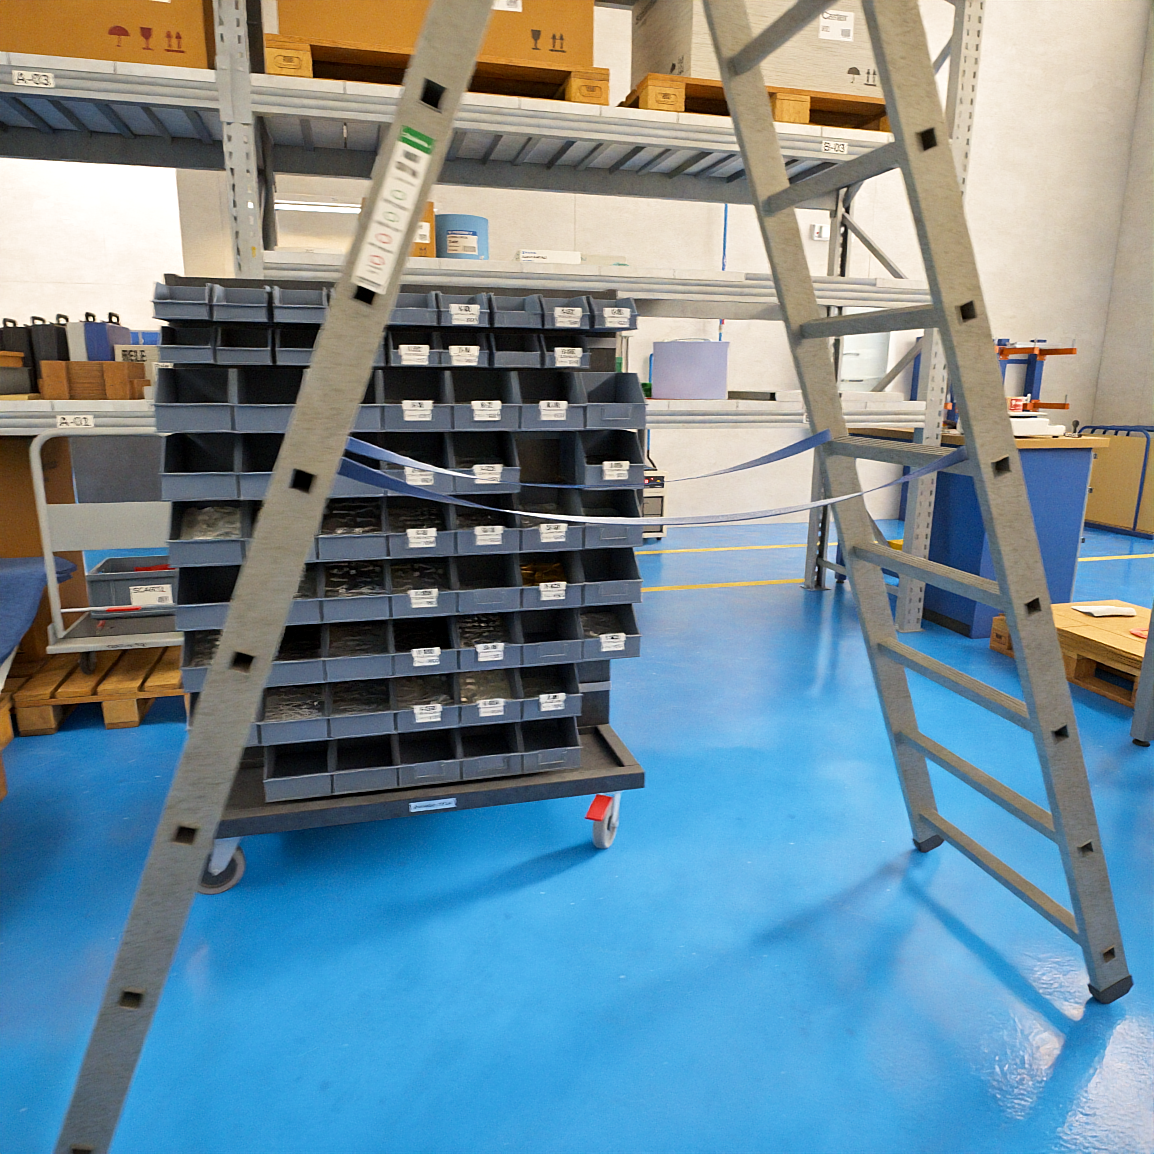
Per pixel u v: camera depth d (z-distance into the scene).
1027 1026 1.488
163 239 11.995
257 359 1.711
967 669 3.359
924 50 1.104
